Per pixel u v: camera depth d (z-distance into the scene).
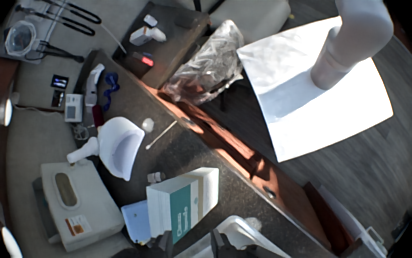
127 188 0.560
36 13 0.262
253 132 1.225
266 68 0.424
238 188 0.370
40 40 0.378
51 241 0.238
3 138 0.257
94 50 0.750
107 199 0.493
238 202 0.367
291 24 1.059
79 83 0.807
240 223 0.354
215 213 0.393
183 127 0.449
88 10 0.543
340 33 0.133
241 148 0.782
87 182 0.486
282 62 0.401
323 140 0.344
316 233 0.331
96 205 0.436
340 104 0.320
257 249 0.083
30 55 0.408
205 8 0.872
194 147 0.430
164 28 0.749
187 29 0.676
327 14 0.866
